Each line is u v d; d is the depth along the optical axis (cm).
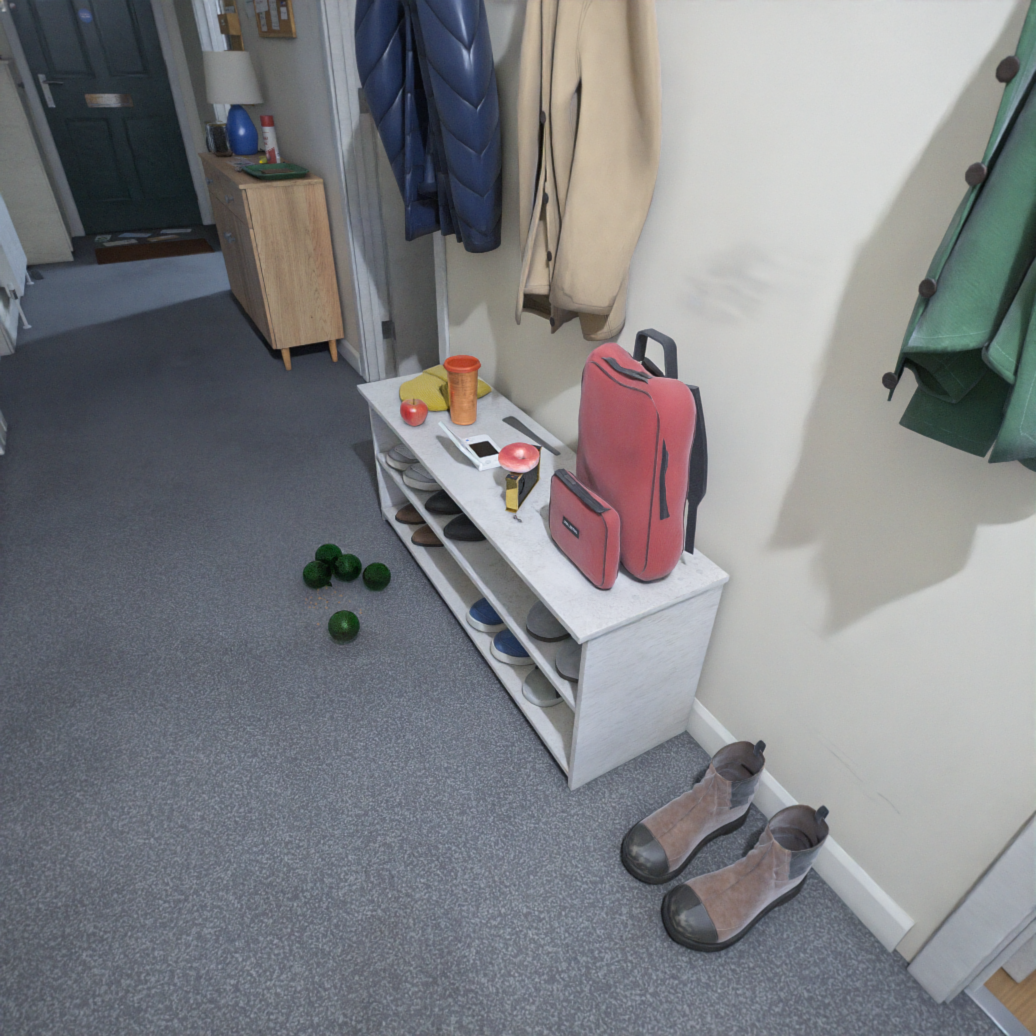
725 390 114.8
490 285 178.5
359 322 288.8
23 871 124.7
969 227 61.0
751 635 126.3
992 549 83.0
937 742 97.5
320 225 286.3
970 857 98.0
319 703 157.2
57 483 232.6
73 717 153.0
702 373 118.5
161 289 412.6
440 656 169.8
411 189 159.5
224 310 382.6
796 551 110.9
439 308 208.8
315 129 272.6
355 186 259.2
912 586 94.0
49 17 450.1
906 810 105.8
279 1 264.3
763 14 89.8
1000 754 89.5
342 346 325.3
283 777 141.3
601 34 102.8
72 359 321.6
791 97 89.6
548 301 135.7
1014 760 88.0
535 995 109.7
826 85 85.0
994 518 81.7
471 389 166.0
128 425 268.0
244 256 302.7
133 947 114.5
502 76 146.8
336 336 314.8
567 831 132.6
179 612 181.4
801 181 91.7
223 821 133.2
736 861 118.8
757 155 96.6
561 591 120.2
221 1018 106.4
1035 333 56.4
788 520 110.5
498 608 148.2
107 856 127.2
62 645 170.9
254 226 274.1
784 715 124.5
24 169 425.2
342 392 296.0
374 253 276.0
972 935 99.7
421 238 276.3
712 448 121.5
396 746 148.0
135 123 500.7
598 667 119.9
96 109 486.0
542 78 106.7
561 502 121.8
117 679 162.2
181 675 163.5
